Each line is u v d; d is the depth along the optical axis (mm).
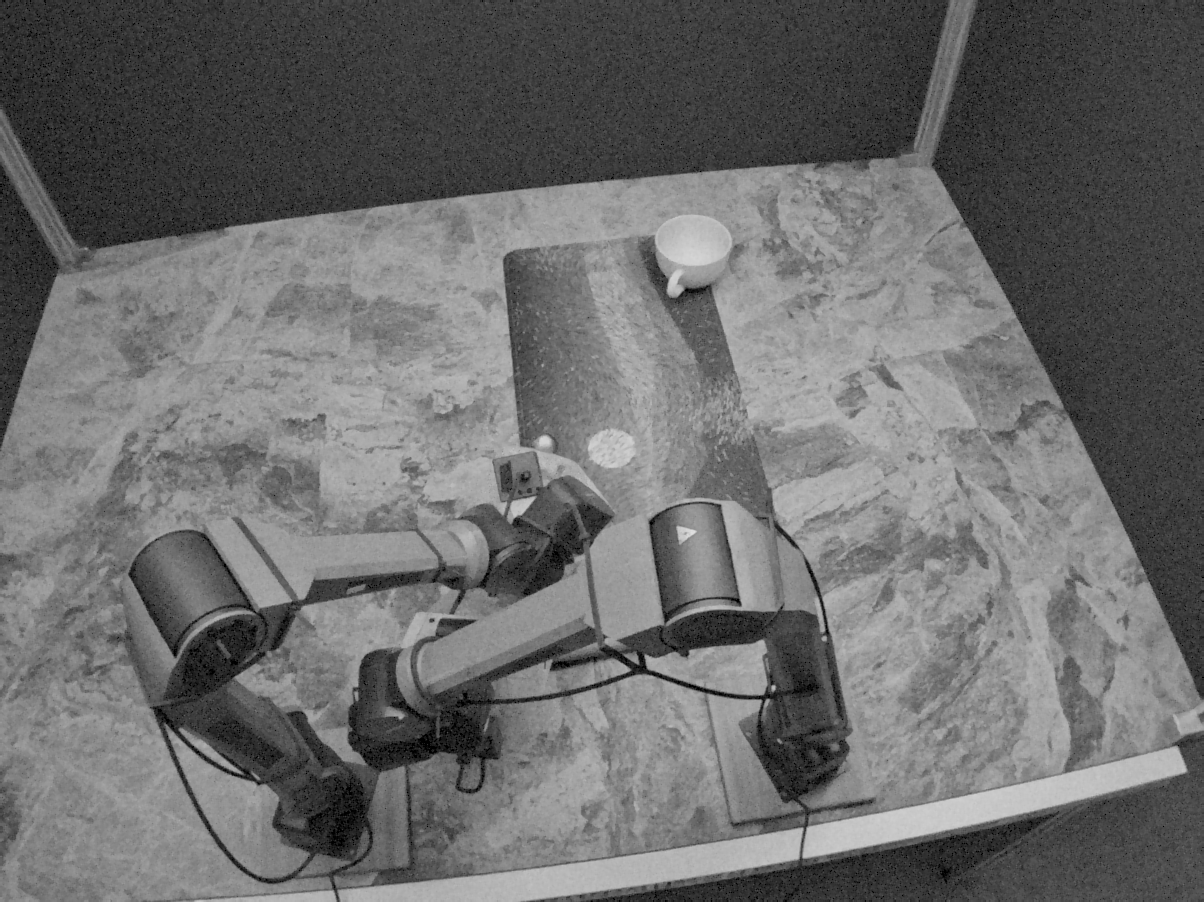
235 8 1126
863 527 1078
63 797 894
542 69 1277
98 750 926
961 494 1102
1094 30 974
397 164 1371
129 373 1239
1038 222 1177
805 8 1247
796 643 654
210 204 1372
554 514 801
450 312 1291
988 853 1416
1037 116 1134
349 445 1159
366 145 1335
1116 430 1062
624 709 955
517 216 1409
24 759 917
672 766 919
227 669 564
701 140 1415
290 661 989
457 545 733
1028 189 1188
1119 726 925
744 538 596
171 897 839
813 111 1394
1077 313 1116
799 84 1351
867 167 1473
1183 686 948
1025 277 1233
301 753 721
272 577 577
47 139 1223
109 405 1206
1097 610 1006
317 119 1285
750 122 1398
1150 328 969
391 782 898
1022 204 1210
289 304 1309
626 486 1114
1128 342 1015
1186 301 900
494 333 1266
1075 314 1121
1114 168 989
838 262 1340
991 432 1156
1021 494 1101
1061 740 920
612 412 1180
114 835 873
